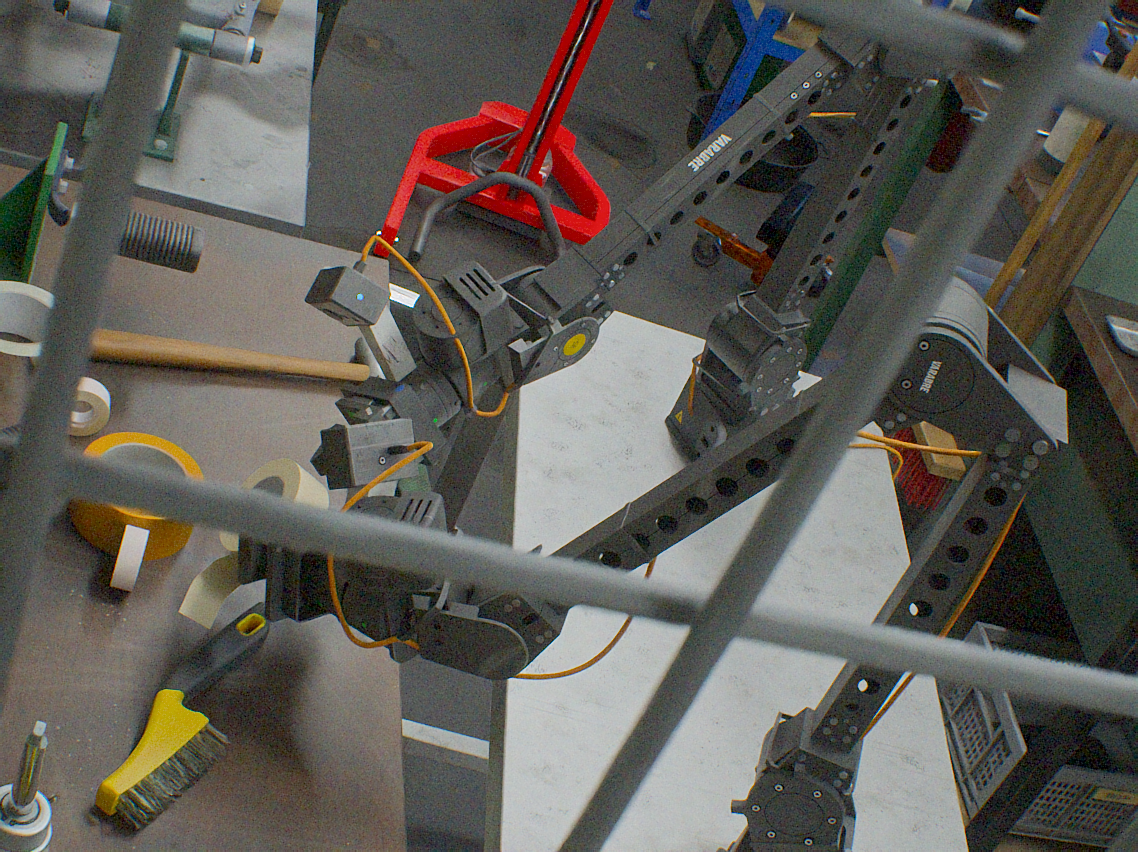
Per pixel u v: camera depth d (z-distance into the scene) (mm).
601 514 1781
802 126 4921
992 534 1193
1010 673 148
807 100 1556
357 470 1328
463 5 4724
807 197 4017
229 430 1691
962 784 2764
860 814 1582
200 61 2231
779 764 1325
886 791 1618
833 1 107
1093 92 112
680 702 140
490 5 4786
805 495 127
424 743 2483
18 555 124
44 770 1309
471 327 1458
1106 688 151
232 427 1696
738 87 4204
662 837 1475
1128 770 2945
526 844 1416
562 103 3666
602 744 1534
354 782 1417
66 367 114
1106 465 2528
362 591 1344
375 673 1519
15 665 1376
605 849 1442
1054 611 3067
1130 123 114
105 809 1296
